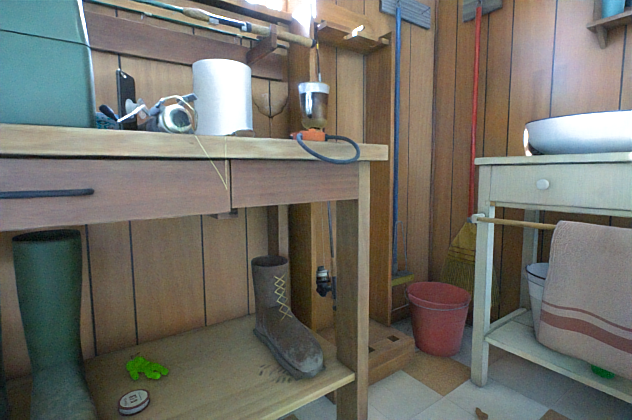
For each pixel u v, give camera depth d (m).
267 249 1.186
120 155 0.454
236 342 0.955
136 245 0.941
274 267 0.904
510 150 1.392
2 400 0.632
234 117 0.784
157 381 0.780
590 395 1.089
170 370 0.823
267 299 0.924
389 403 1.060
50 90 0.425
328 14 1.228
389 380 1.177
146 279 0.963
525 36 1.319
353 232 0.778
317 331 1.348
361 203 0.762
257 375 0.800
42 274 0.611
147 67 0.923
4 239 0.778
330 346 0.929
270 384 0.765
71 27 0.434
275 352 0.860
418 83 1.596
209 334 1.004
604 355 0.787
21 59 0.408
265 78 1.115
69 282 0.647
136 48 0.884
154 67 0.933
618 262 0.752
